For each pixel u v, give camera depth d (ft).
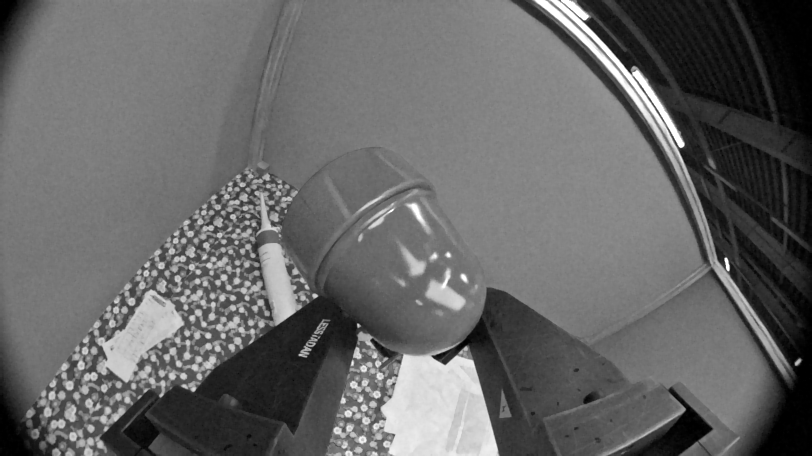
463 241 0.220
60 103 0.259
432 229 0.200
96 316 0.624
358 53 1.286
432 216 0.209
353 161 0.208
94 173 0.498
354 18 1.144
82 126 0.373
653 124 0.894
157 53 0.546
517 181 1.550
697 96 9.775
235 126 1.446
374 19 1.132
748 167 7.555
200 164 1.268
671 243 1.356
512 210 1.695
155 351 0.773
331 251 0.190
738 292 0.794
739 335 0.662
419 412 1.257
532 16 0.901
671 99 13.256
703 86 8.259
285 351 0.213
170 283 1.055
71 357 0.423
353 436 1.016
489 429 1.302
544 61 1.040
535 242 1.807
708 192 13.099
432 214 0.211
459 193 1.728
